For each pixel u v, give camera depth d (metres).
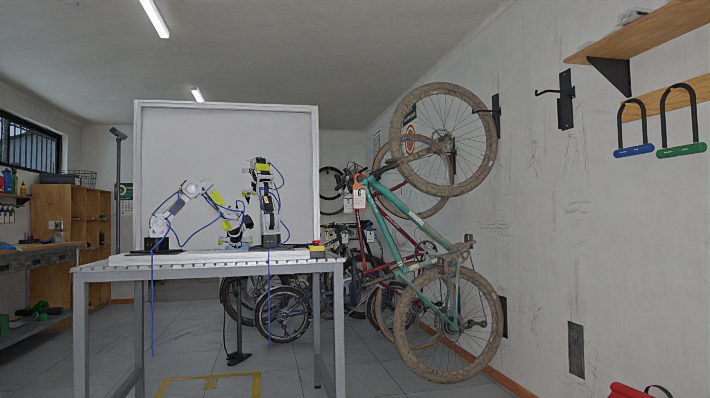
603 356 1.855
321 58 3.432
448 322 2.532
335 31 2.938
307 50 3.262
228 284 4.218
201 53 3.267
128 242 5.589
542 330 2.278
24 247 3.280
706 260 1.405
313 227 2.749
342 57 3.420
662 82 1.560
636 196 1.683
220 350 3.489
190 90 4.191
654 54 1.591
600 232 1.872
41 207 4.288
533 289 2.356
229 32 2.913
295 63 3.531
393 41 3.125
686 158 1.473
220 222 2.638
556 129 2.155
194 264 1.803
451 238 3.409
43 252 3.535
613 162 1.796
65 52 3.161
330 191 6.195
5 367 3.090
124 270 1.695
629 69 1.704
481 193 2.925
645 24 1.391
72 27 2.757
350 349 3.465
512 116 2.544
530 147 2.373
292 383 2.760
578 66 1.993
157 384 2.764
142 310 2.478
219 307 5.233
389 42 3.141
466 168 3.142
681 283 1.494
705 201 1.407
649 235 1.625
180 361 3.222
